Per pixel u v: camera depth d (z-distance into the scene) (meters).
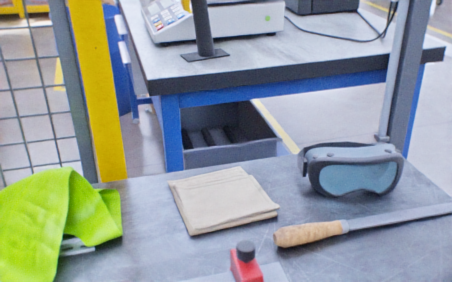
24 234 0.664
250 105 2.206
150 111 3.074
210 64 1.082
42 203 0.679
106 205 0.786
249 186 0.812
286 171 0.869
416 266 0.652
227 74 1.050
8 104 3.209
